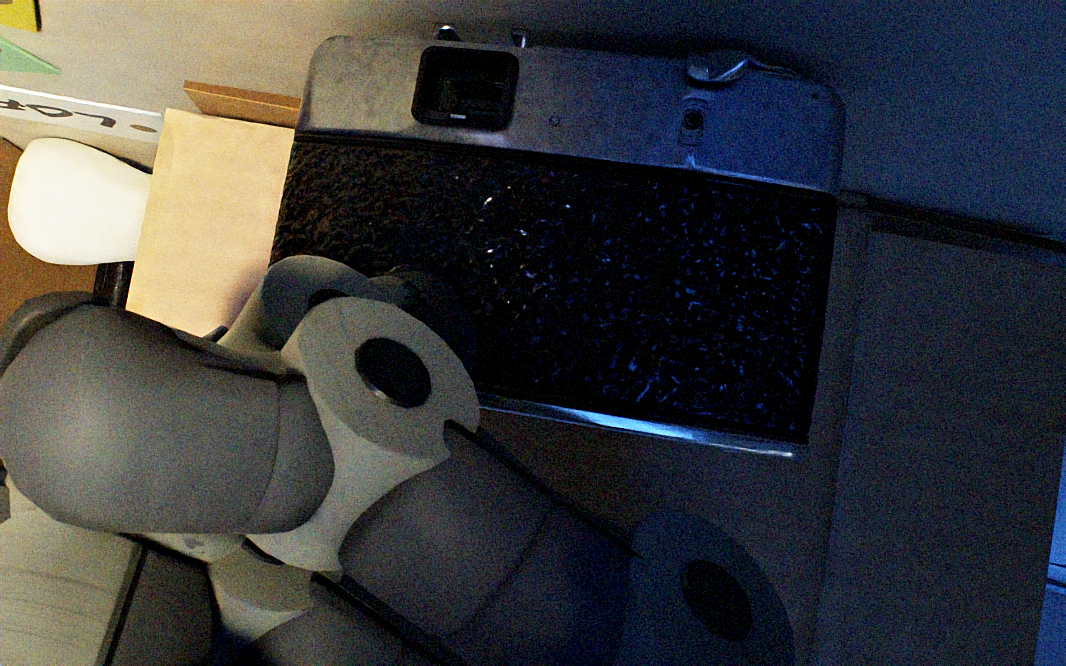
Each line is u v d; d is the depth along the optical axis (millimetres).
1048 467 283
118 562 97
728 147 196
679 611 98
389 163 211
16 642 87
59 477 82
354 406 95
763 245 193
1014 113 207
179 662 97
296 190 218
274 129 293
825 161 194
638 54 203
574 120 203
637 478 283
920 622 277
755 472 283
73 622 90
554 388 195
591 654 96
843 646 276
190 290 287
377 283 165
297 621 112
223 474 88
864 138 246
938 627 277
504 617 96
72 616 91
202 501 88
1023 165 241
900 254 291
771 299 191
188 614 101
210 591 109
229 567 110
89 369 83
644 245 196
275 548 103
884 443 284
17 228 418
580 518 100
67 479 82
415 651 115
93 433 81
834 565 280
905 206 302
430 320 163
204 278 288
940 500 282
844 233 292
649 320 193
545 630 96
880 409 285
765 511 281
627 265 196
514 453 283
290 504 93
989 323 288
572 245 199
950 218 302
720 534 111
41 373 83
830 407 285
